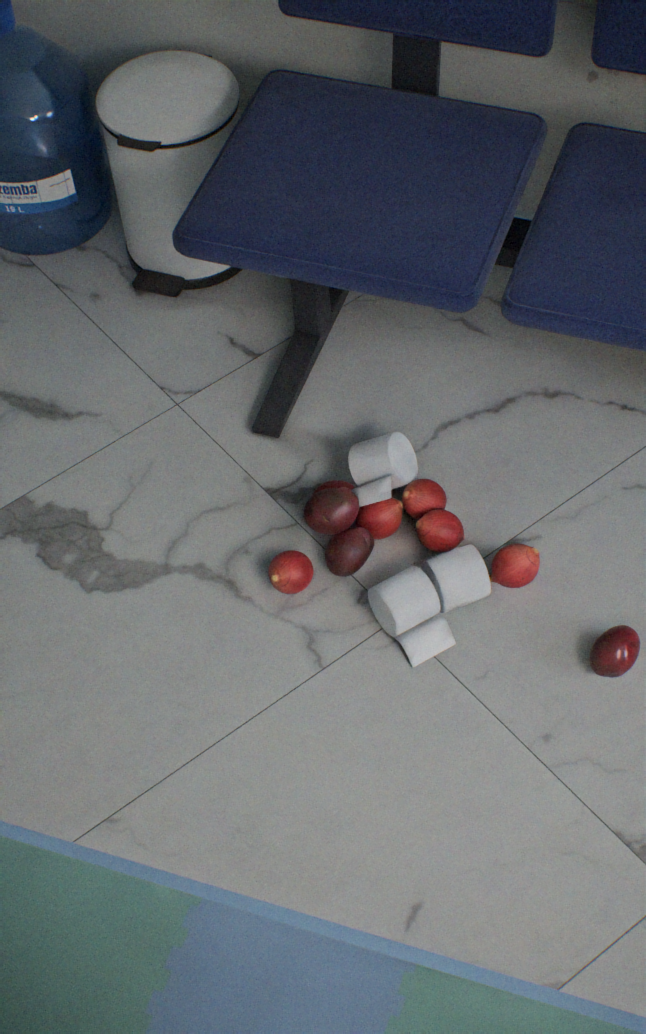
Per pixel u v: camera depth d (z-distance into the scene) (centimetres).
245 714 238.3
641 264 230.1
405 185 243.6
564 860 221.4
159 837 226.4
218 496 264.3
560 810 226.1
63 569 256.5
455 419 272.4
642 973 210.9
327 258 234.7
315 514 248.6
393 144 249.4
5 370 284.4
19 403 279.3
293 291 273.0
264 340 286.1
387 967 212.4
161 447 271.5
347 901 219.1
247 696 240.2
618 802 226.5
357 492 255.4
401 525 258.8
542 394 275.0
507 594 249.5
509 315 228.8
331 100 256.8
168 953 215.1
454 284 230.3
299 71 282.8
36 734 237.8
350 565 248.4
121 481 267.3
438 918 217.0
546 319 226.8
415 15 249.9
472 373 278.8
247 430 273.0
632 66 243.8
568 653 242.3
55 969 214.4
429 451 268.2
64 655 246.3
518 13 243.9
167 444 271.9
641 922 215.3
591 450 266.7
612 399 273.5
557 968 211.9
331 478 265.6
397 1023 207.7
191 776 232.2
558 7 254.8
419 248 234.5
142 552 257.9
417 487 254.3
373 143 250.0
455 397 275.5
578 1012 207.5
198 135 267.4
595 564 252.3
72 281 297.8
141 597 252.4
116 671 244.0
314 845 224.5
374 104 255.4
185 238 239.5
